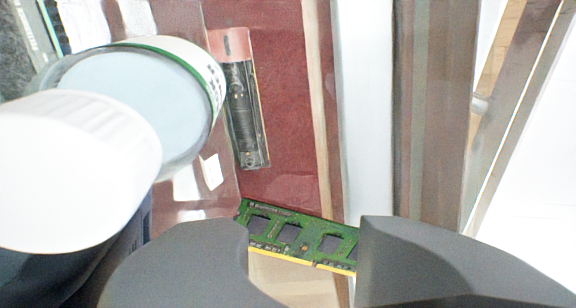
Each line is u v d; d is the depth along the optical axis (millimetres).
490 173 256
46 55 511
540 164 238
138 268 77
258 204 163
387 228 109
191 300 64
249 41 684
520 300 65
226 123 766
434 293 86
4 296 79
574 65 211
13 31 472
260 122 766
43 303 87
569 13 204
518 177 242
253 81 729
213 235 101
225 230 106
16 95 511
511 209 253
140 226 149
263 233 170
